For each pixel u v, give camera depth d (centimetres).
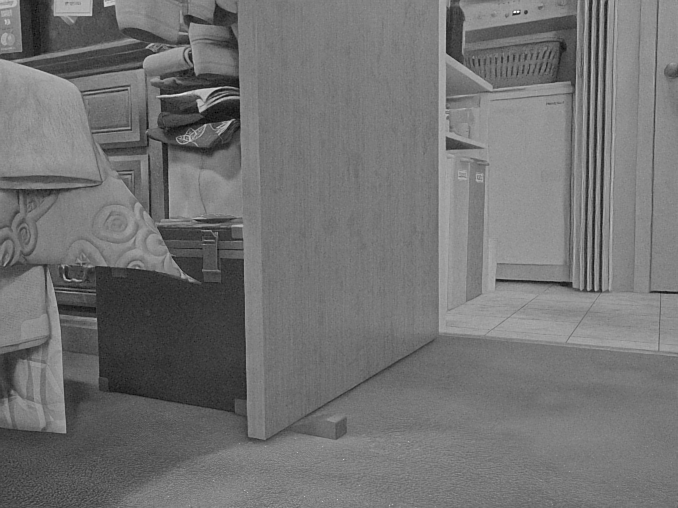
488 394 126.5
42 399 98.4
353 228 126.6
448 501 81.0
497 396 125.1
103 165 93.3
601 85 260.5
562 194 288.9
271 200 99.8
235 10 102.7
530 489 84.3
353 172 126.0
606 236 264.0
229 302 114.6
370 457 95.4
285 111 103.0
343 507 79.7
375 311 137.3
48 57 163.5
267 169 98.6
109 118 157.2
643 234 266.4
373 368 137.0
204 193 136.8
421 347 169.1
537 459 94.1
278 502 81.3
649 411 115.4
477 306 236.8
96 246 91.6
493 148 302.0
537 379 137.0
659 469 90.4
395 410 117.2
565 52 313.2
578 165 270.5
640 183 265.4
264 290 98.6
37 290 91.5
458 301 236.0
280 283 102.7
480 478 87.7
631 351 161.8
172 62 136.4
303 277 109.3
